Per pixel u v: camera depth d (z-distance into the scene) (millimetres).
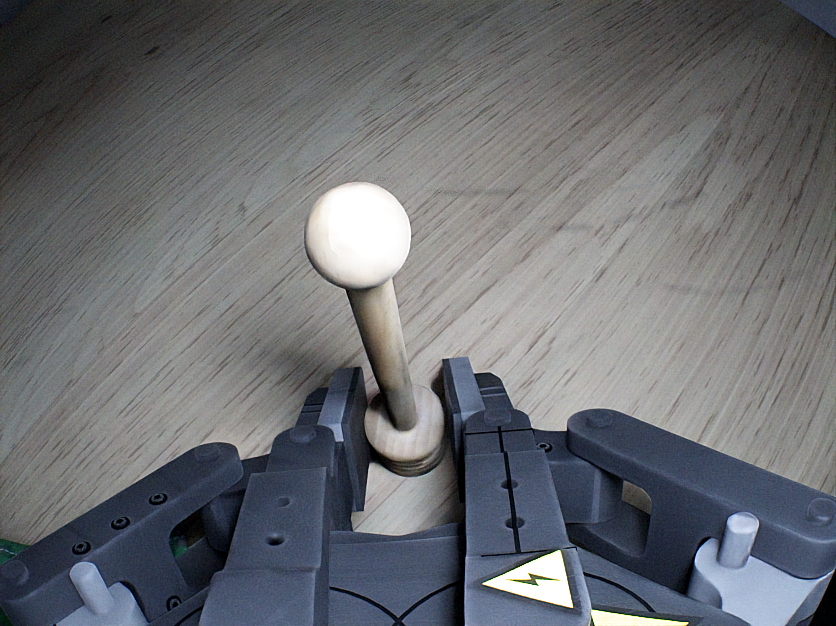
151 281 185
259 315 177
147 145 220
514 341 170
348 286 61
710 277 177
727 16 263
